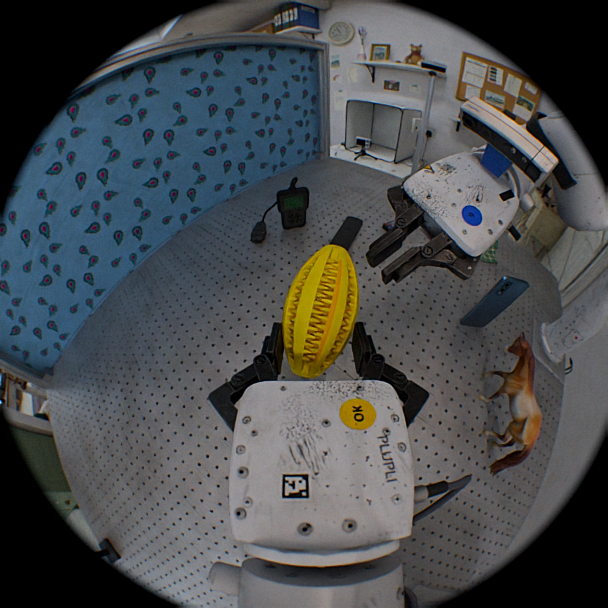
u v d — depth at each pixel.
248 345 0.381
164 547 0.153
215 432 0.297
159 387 0.341
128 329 0.410
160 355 0.373
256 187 0.722
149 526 0.174
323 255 0.181
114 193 0.345
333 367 0.353
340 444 0.087
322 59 0.431
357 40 0.650
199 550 0.166
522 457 0.149
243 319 0.411
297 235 0.538
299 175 0.761
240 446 0.089
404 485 0.067
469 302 0.407
